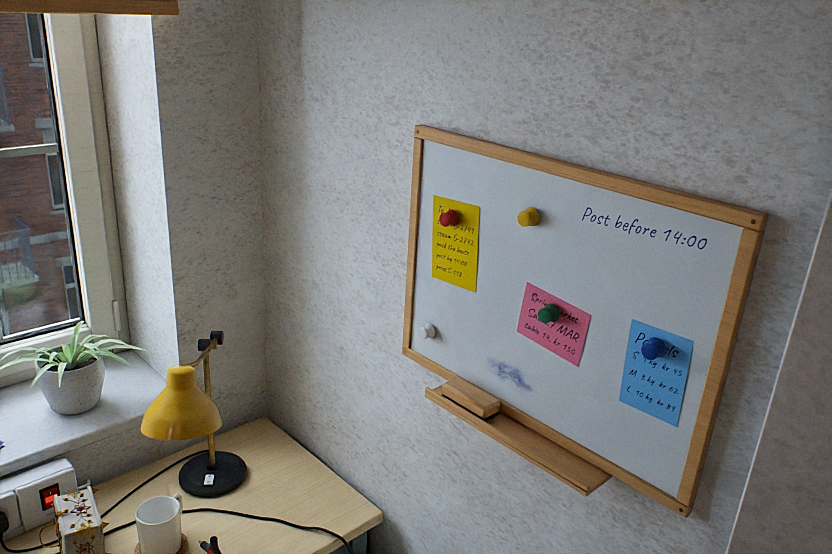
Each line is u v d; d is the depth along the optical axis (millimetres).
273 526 1467
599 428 1060
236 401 1781
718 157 853
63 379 1498
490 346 1188
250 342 1753
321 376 1629
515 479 1238
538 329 1101
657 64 882
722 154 848
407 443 1446
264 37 1487
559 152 1017
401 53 1203
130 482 1565
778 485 586
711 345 899
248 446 1708
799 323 540
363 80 1290
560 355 1082
